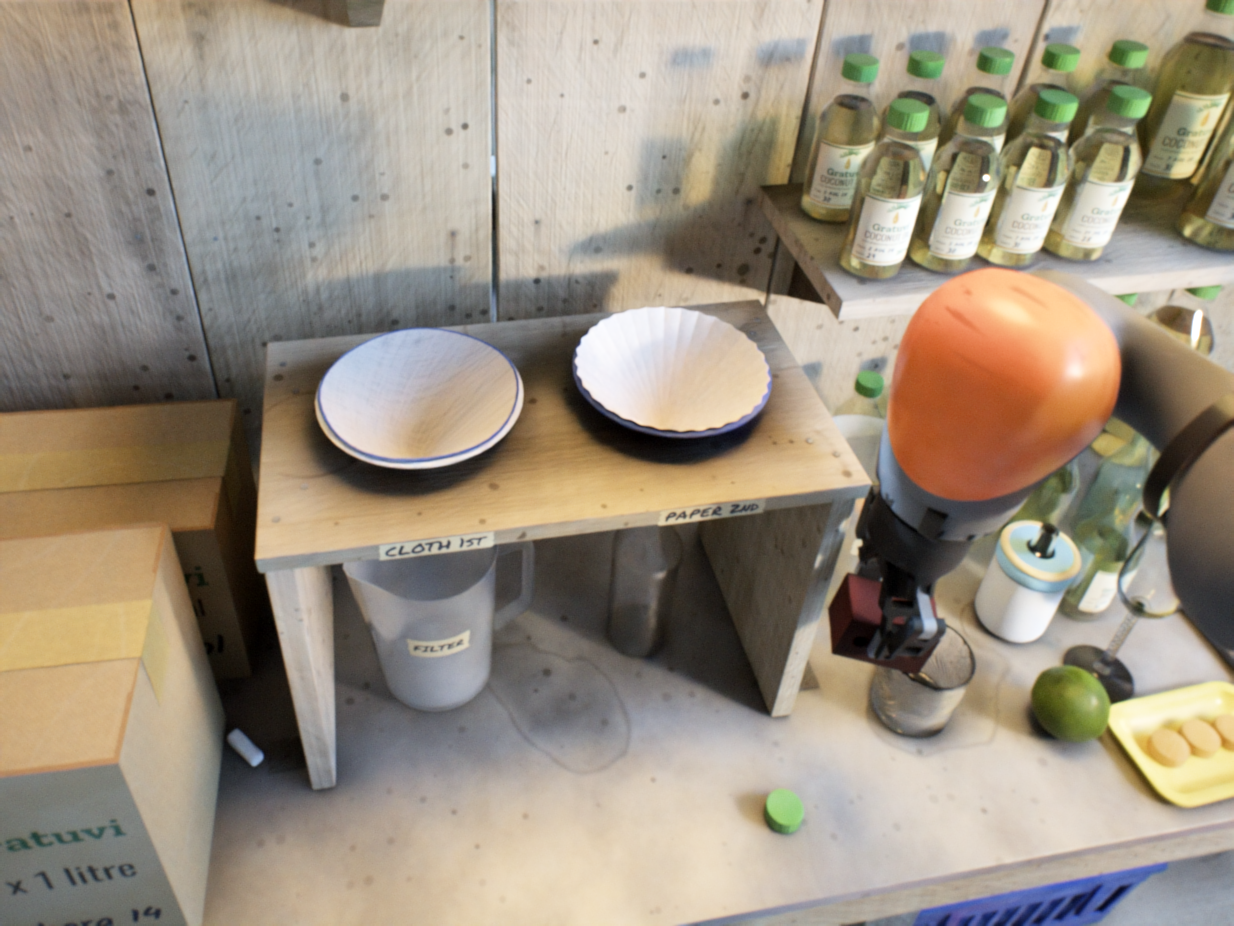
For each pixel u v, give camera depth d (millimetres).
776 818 916
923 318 616
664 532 1210
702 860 900
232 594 966
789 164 1072
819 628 1103
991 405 587
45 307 1014
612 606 1121
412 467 768
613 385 898
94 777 665
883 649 803
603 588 1140
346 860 893
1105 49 1056
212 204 979
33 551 799
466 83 951
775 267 1155
